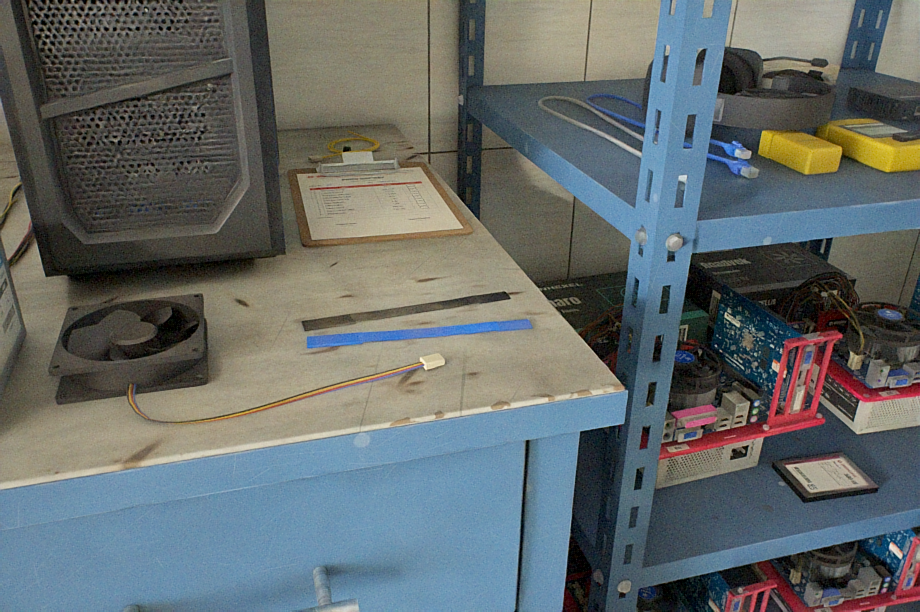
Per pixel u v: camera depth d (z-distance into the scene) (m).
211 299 0.640
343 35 1.100
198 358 0.545
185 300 0.582
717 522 0.923
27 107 0.560
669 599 1.120
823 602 1.179
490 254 0.733
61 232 0.603
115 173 0.661
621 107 1.063
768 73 1.121
